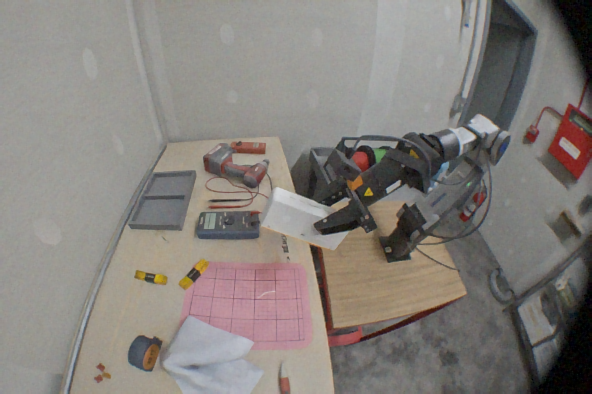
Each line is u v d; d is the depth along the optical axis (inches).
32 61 10.04
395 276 15.85
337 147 31.07
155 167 34.62
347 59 30.28
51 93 13.14
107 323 14.38
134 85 28.85
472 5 14.40
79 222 17.59
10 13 5.97
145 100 33.14
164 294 17.28
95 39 17.65
